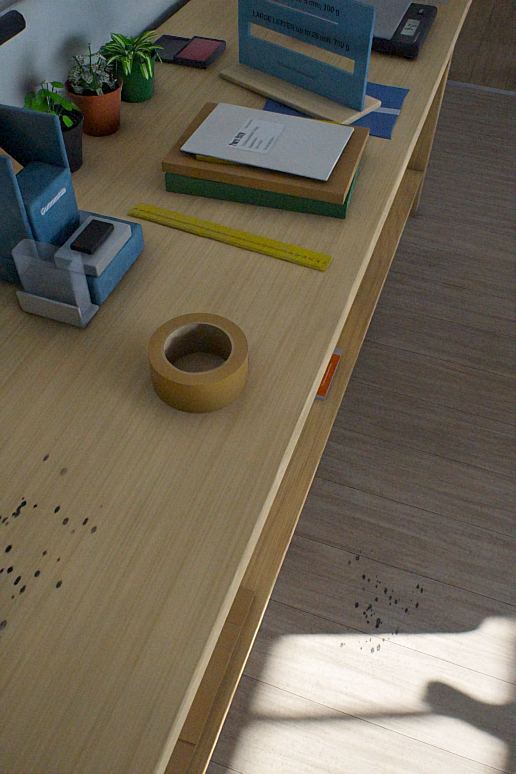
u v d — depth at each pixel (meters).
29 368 0.781
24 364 0.785
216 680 1.195
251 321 0.837
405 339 2.083
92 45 1.279
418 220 2.494
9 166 0.718
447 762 1.310
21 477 0.683
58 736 0.524
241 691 1.396
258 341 0.814
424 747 1.328
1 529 0.644
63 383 0.766
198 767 1.125
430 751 1.323
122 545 0.635
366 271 1.986
